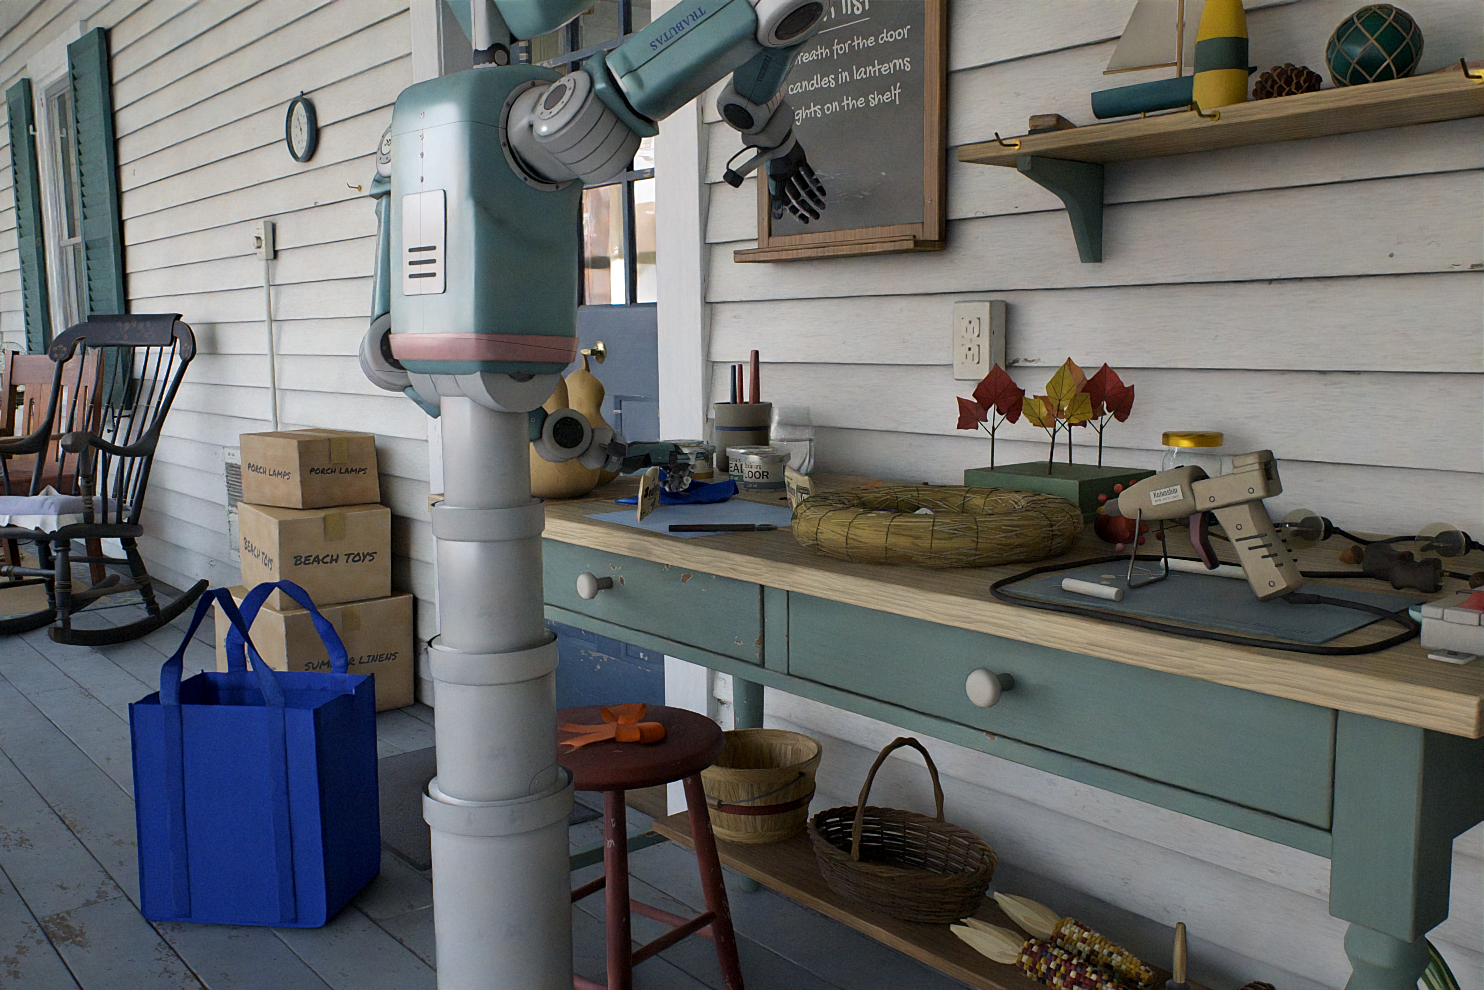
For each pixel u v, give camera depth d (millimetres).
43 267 6334
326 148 3715
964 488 1535
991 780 1998
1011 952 1631
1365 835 936
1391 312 1483
